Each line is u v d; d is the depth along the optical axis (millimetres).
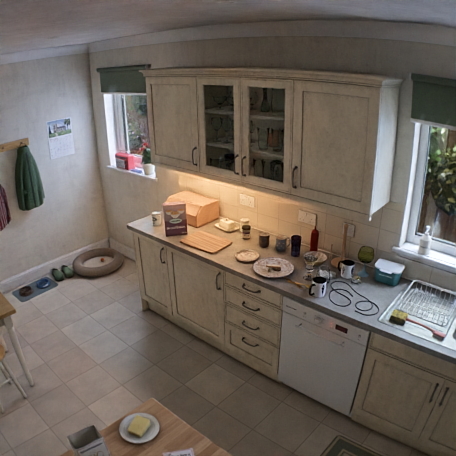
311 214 2862
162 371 3071
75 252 4697
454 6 1112
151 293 3621
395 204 2405
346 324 2235
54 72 3872
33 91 3766
